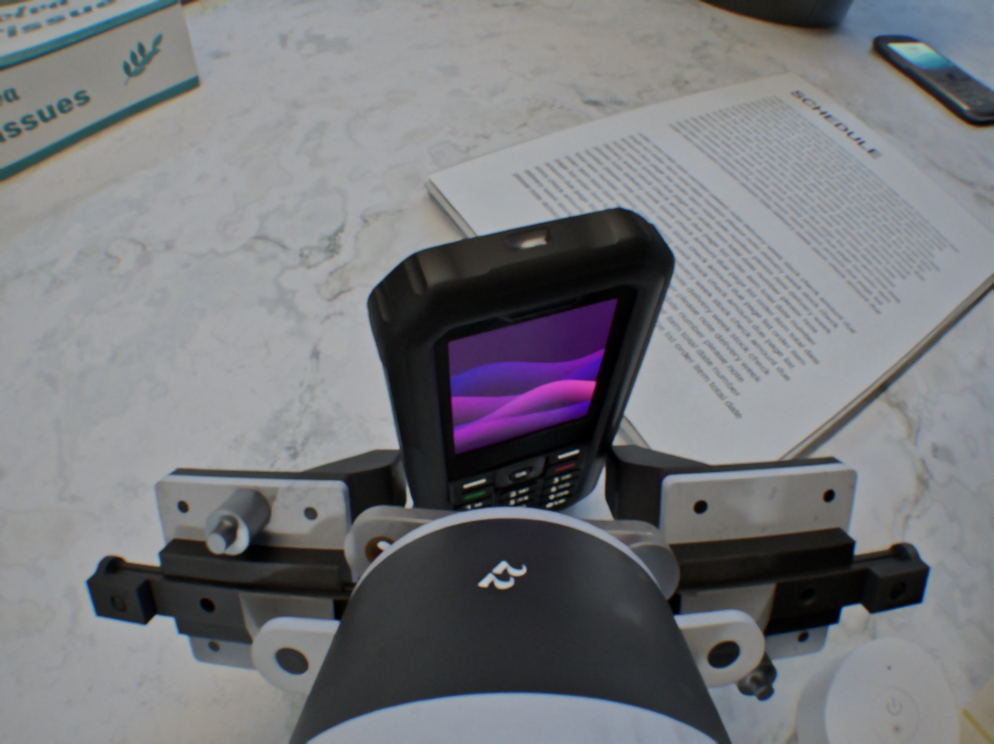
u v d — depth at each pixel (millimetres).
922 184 334
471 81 385
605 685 54
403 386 127
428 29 430
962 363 269
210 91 384
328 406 246
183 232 302
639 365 154
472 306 114
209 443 234
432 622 65
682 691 58
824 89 414
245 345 262
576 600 69
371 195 317
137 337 263
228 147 344
